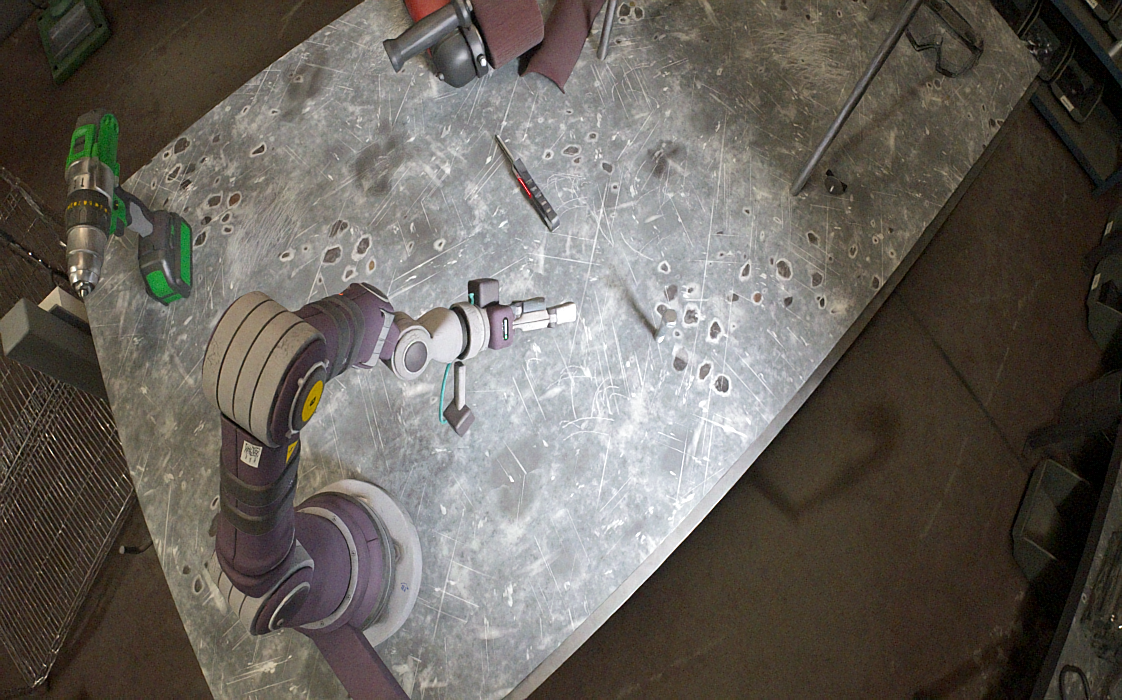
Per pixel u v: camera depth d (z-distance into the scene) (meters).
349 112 0.784
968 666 1.340
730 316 0.727
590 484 0.655
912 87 0.886
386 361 0.427
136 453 0.623
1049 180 1.900
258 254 0.711
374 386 0.671
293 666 0.572
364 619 0.495
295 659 0.574
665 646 1.337
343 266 0.714
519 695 0.609
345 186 0.748
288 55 0.812
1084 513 1.378
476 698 0.579
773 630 1.359
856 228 0.784
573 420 0.676
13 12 1.767
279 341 0.244
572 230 0.748
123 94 1.722
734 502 1.451
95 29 1.755
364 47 0.822
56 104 1.703
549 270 0.729
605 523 0.643
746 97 0.838
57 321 0.677
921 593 1.399
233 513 0.283
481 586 0.614
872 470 1.496
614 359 0.700
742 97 0.837
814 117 0.839
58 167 1.622
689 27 0.873
